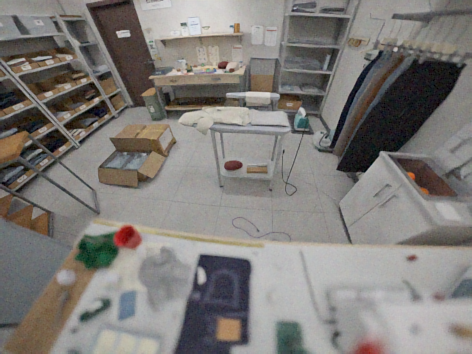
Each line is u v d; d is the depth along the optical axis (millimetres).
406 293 473
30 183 1985
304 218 1588
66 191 1275
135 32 2614
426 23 994
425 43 817
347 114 1406
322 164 2150
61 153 2315
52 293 543
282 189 1862
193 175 2047
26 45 1943
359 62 1823
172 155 2346
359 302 392
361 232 1191
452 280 545
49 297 533
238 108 1436
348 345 396
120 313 514
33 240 699
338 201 1715
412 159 966
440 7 896
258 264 650
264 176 1718
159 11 2321
